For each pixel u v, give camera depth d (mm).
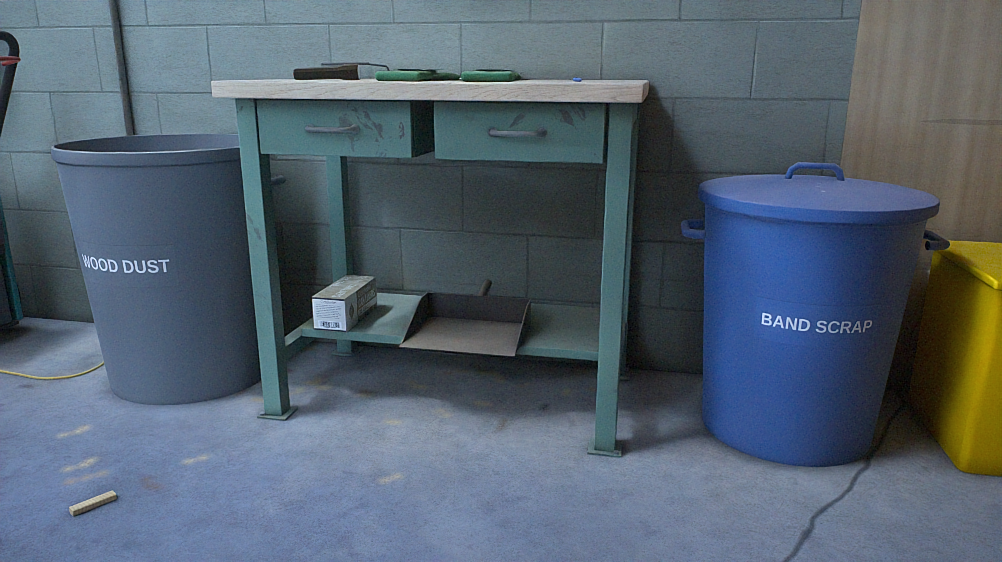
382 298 2255
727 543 1418
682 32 1961
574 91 1477
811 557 1377
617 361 1679
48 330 2562
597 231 2158
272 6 2180
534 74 2073
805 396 1637
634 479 1640
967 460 1657
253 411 1960
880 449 1773
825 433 1663
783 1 1890
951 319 1766
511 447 1778
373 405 1998
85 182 1801
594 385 2131
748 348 1673
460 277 2290
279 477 1642
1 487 1596
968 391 1648
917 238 1569
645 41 1987
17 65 2418
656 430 1865
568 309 2158
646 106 2033
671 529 1461
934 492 1591
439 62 2121
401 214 2274
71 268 2596
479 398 2044
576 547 1404
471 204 2218
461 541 1421
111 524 1469
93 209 1822
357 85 1569
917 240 1573
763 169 2013
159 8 2258
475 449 1768
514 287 2261
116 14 2277
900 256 1548
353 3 2127
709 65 1970
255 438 1816
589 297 2219
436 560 1366
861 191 1592
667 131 2039
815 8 1879
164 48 2291
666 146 2051
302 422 1900
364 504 1541
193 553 1382
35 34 2373
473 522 1481
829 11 1874
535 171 2149
